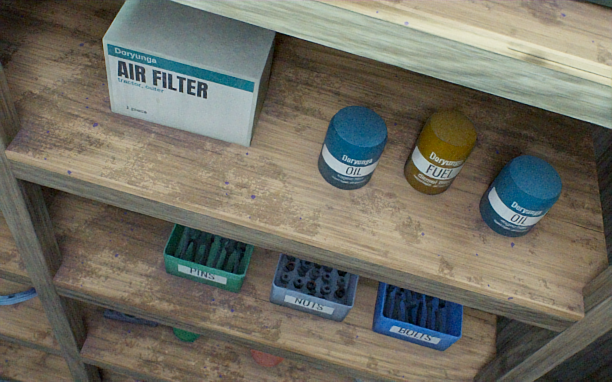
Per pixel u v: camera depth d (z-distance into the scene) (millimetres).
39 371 1628
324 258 788
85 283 1044
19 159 758
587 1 523
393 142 880
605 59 476
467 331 1124
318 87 920
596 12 515
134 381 1658
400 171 849
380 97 933
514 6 497
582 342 810
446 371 1069
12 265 1039
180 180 771
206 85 743
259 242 791
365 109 778
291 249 788
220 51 738
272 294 1053
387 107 922
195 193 763
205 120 795
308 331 1066
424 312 1126
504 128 942
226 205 761
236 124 790
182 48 728
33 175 782
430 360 1076
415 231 791
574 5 515
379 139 751
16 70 830
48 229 956
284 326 1063
